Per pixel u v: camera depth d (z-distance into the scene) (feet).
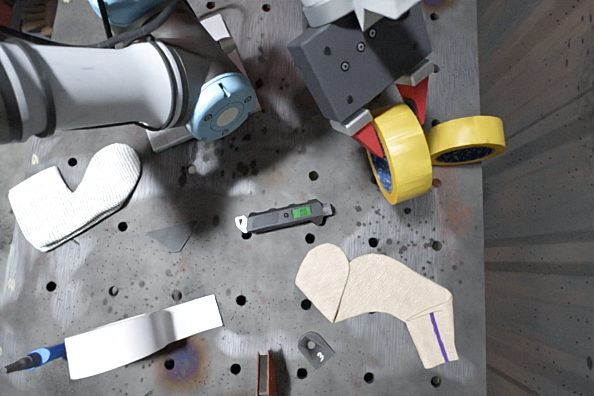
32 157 1.786
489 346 2.402
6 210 4.749
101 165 1.749
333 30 0.857
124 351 1.293
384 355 1.609
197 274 1.680
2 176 4.831
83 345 1.267
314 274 1.649
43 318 1.651
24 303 1.664
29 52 0.753
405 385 1.586
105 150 1.762
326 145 1.783
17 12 3.339
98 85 0.867
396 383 1.588
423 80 1.052
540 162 2.072
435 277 1.667
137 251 1.701
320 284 1.633
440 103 1.816
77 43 1.895
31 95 0.750
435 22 1.896
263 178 1.757
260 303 1.655
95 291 1.670
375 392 1.582
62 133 1.808
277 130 1.799
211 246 1.702
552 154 1.972
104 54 0.905
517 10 2.399
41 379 1.605
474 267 1.673
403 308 1.631
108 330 1.287
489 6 2.797
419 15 0.940
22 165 4.856
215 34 1.842
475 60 1.856
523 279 2.158
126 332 1.315
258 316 1.645
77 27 1.911
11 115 0.726
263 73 1.854
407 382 1.588
